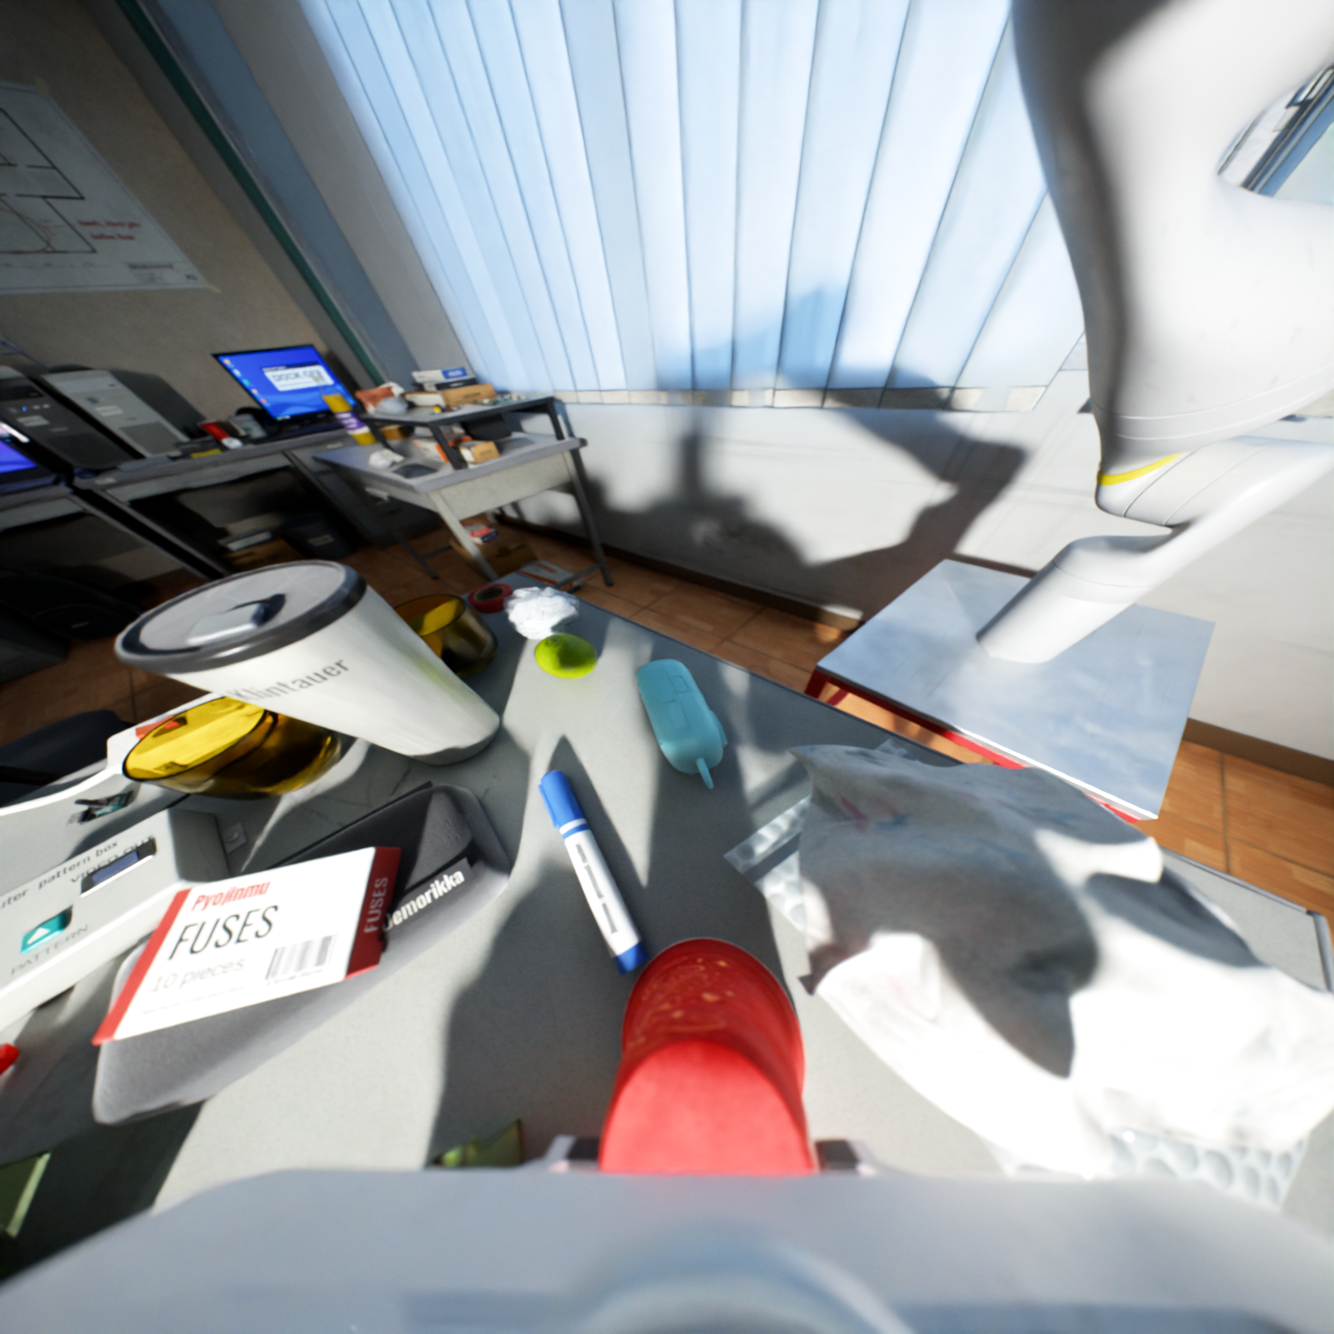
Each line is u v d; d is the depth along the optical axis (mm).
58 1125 165
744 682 326
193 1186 149
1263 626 684
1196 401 192
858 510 975
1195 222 120
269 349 1716
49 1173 155
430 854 206
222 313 1809
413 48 742
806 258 631
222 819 272
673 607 1535
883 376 697
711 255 707
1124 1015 101
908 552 979
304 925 167
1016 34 100
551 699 332
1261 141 413
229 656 145
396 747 250
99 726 720
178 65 1230
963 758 925
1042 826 123
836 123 515
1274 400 190
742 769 264
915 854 123
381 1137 154
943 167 497
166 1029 160
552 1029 173
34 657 1560
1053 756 403
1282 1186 121
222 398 1944
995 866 112
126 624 1748
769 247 652
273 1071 171
